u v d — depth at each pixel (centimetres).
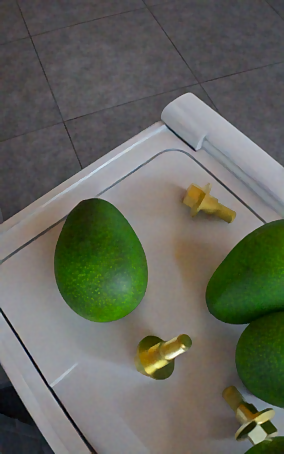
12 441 62.6
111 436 31.9
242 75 129.0
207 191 37.8
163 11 144.4
